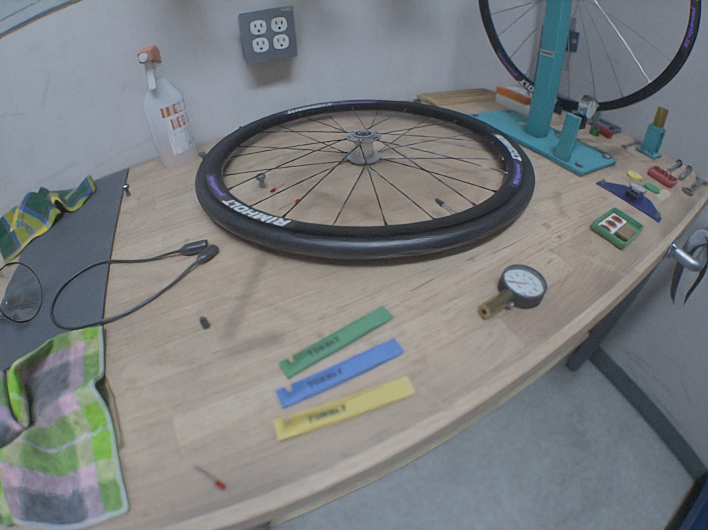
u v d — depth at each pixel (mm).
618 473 808
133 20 495
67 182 623
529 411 1057
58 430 219
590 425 969
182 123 583
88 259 409
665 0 449
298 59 708
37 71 449
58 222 502
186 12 536
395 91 870
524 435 993
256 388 269
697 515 483
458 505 851
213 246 399
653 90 393
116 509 181
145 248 426
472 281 348
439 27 788
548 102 579
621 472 807
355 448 228
